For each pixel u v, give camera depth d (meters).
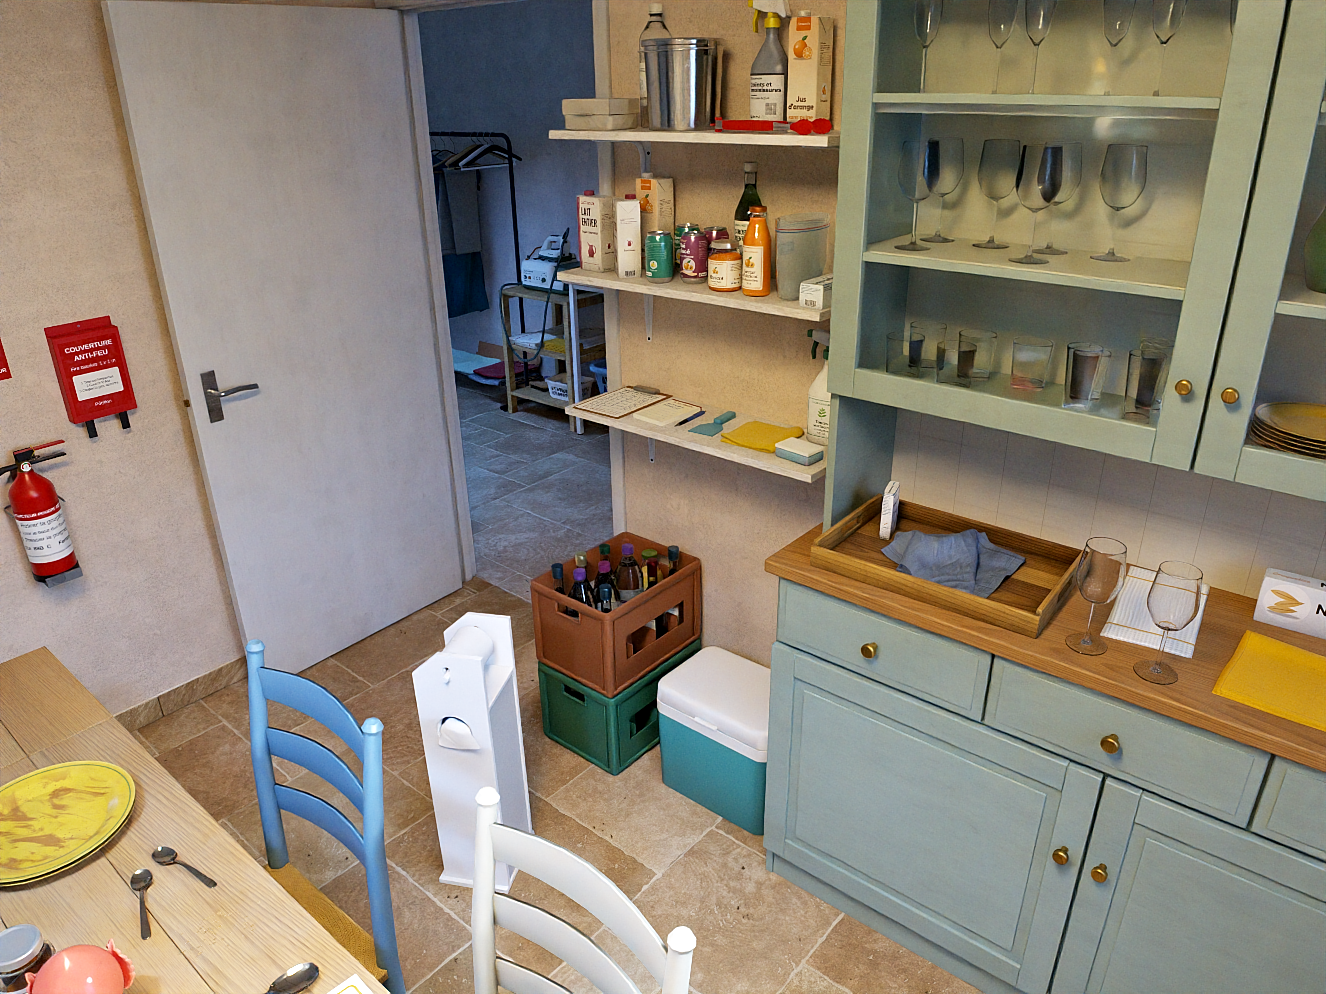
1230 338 1.343
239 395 2.666
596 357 5.193
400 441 3.175
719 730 2.322
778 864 2.241
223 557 2.776
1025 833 1.710
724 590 2.658
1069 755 1.598
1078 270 1.524
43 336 2.344
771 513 2.449
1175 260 1.612
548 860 1.196
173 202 2.383
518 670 3.081
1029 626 1.601
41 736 1.592
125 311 2.487
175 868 1.314
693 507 2.630
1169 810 1.502
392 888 2.231
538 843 1.195
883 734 1.859
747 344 2.320
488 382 5.570
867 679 1.853
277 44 2.494
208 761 2.666
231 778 2.599
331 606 3.110
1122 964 1.660
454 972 2.011
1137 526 1.814
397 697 2.949
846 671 1.880
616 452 2.744
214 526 2.740
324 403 2.900
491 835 1.241
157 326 2.564
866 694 1.851
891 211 1.828
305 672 3.082
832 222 2.056
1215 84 1.487
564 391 5.283
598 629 2.415
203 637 2.912
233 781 2.587
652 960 1.074
